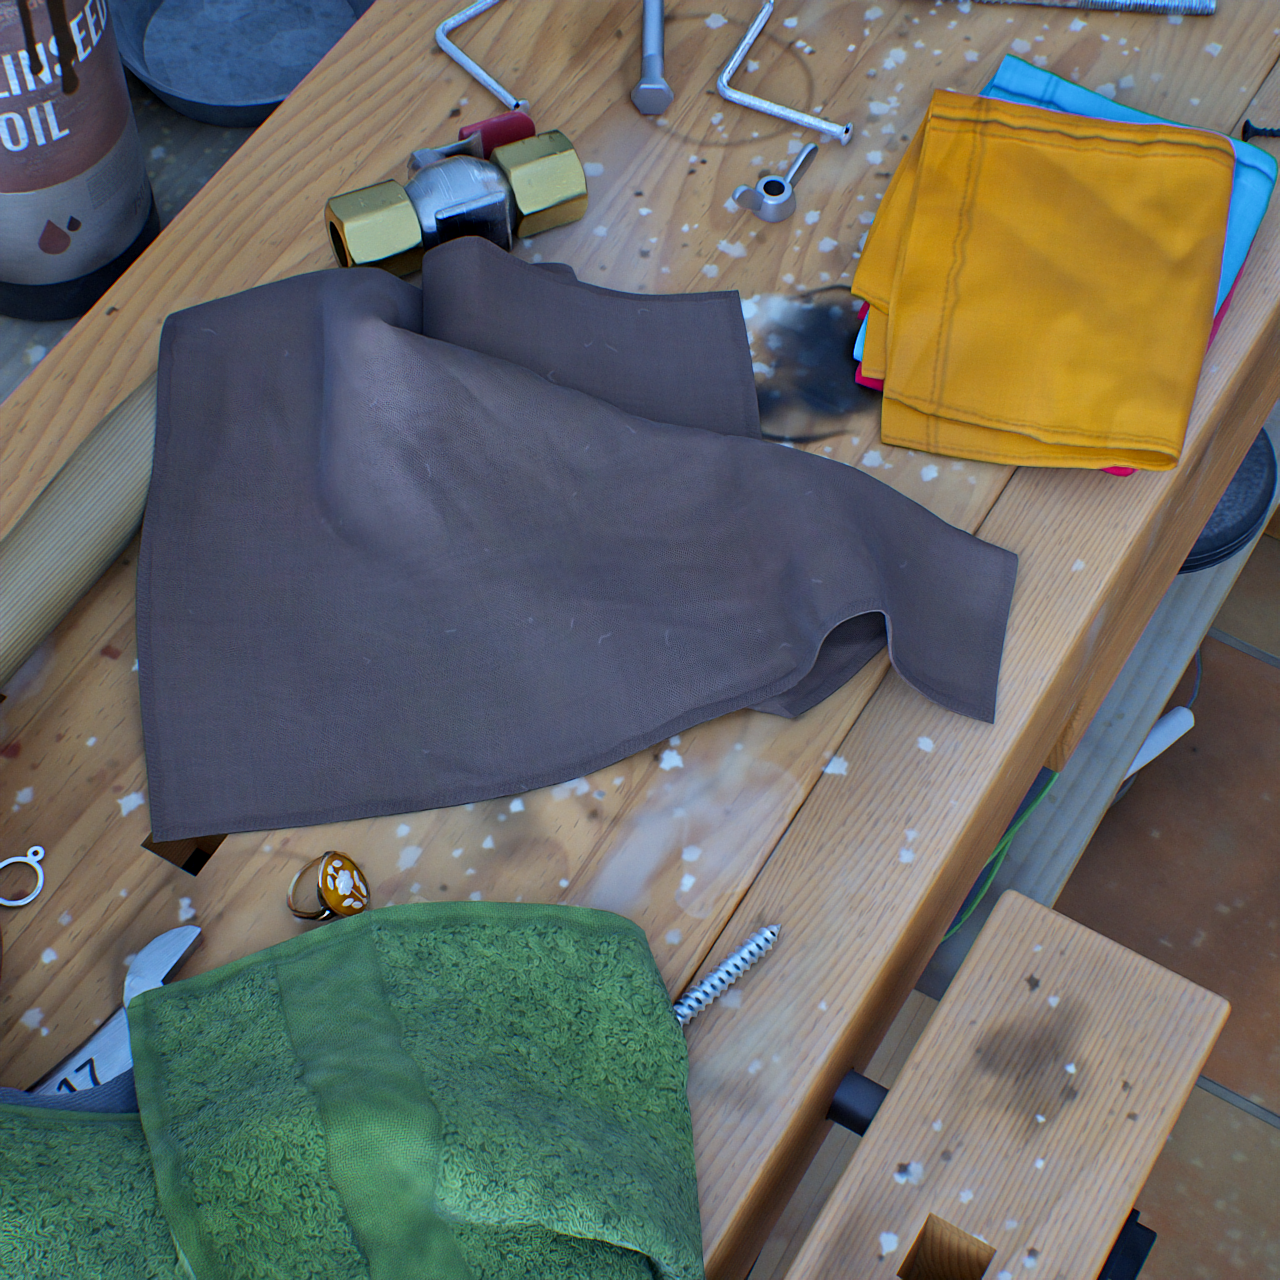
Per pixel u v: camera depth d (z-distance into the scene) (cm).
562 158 82.8
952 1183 67.0
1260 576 181.6
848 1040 70.5
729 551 76.9
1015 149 83.0
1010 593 76.8
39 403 80.8
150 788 72.9
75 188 83.4
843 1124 73.9
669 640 75.2
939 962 120.8
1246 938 165.8
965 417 79.7
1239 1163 157.4
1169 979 70.2
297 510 78.3
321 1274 59.5
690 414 80.6
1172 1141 158.1
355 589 76.8
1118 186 82.2
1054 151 82.9
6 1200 60.3
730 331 82.5
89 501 75.0
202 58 95.2
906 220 81.6
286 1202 59.9
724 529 77.2
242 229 84.9
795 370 81.8
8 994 69.6
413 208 81.5
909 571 76.4
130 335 82.4
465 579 75.7
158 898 71.3
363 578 77.0
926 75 89.2
